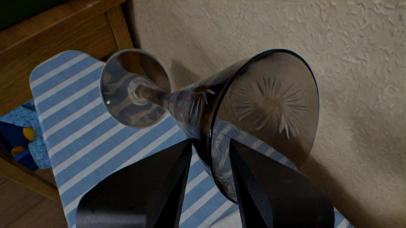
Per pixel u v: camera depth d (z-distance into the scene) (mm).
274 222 75
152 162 100
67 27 565
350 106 367
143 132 415
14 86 604
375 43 286
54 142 392
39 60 601
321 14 310
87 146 397
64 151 390
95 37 658
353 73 330
